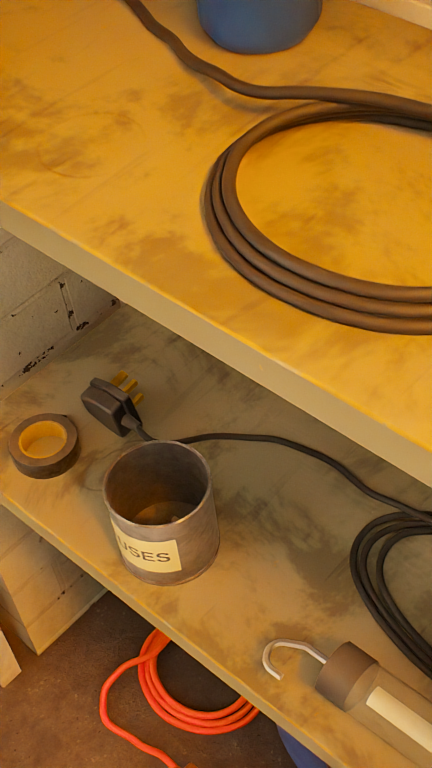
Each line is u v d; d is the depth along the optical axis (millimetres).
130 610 1395
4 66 638
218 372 990
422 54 612
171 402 970
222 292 496
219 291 497
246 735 1273
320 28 639
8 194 557
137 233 528
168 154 569
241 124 581
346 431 462
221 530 875
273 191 541
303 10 604
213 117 587
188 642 813
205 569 847
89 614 1396
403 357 461
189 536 804
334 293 471
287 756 1252
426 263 498
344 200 533
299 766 1142
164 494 886
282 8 595
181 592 840
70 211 543
